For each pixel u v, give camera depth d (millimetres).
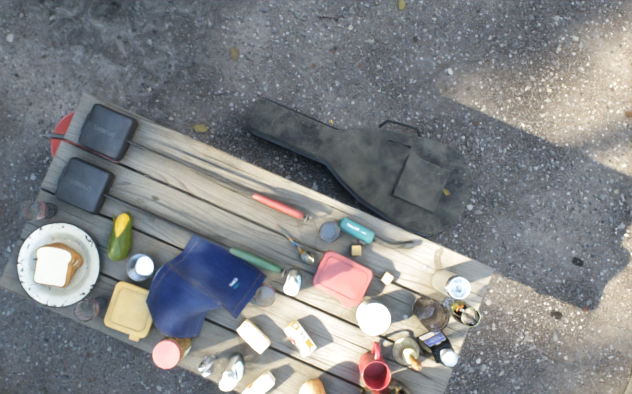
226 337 1312
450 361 1131
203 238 1274
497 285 2054
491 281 2056
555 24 2088
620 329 2051
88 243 1303
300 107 2079
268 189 1323
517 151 2074
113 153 1282
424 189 1920
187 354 1310
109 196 1285
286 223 1321
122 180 1325
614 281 2054
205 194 1323
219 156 1326
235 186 1278
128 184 1324
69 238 1315
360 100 2080
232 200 1323
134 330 1258
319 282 1262
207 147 1327
